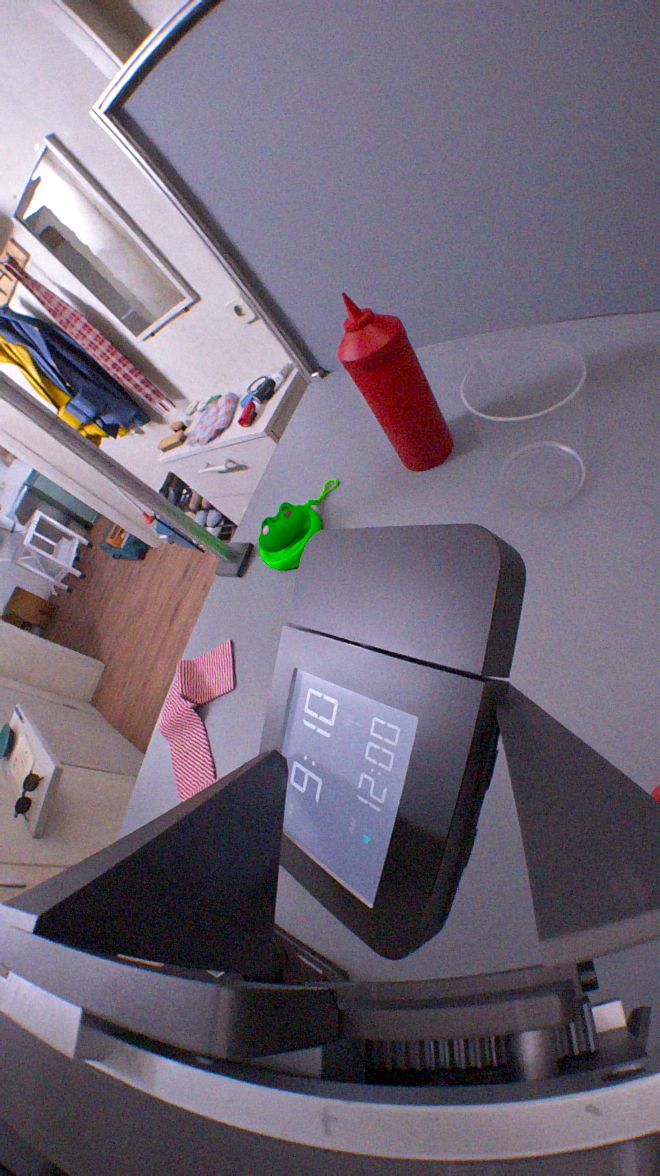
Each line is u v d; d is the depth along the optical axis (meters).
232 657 0.540
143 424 1.574
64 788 1.057
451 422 0.526
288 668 0.146
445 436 0.480
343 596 0.133
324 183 0.421
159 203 0.709
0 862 0.560
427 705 0.101
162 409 1.576
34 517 3.086
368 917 0.098
